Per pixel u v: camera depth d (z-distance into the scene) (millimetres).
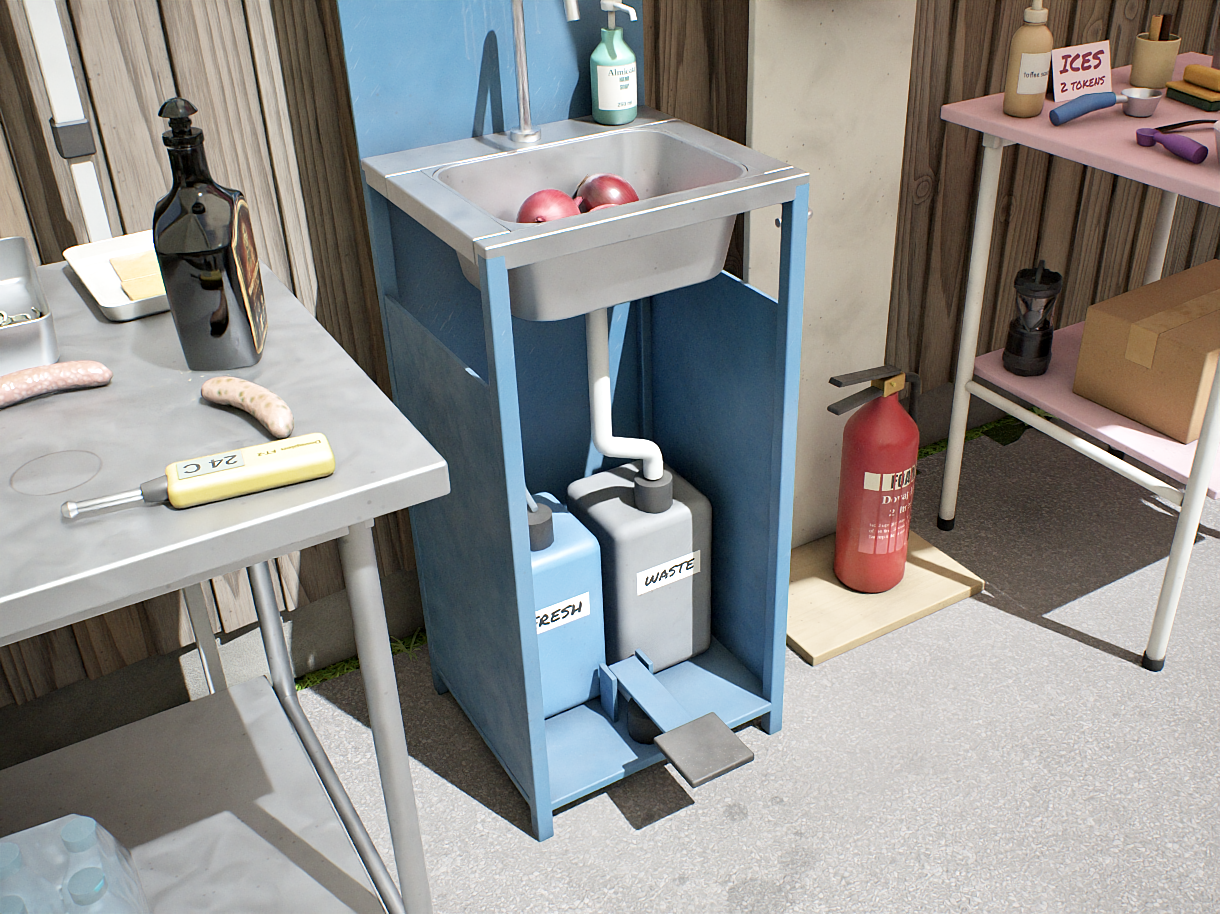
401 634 2085
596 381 1583
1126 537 2283
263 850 1374
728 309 1652
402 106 1528
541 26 1576
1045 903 1588
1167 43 1942
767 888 1623
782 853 1672
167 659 1873
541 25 1575
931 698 1926
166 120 1520
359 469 919
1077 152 1737
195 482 872
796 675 1983
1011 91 1855
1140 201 2573
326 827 1400
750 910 1594
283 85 1570
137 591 841
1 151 1442
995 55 2168
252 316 1050
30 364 1072
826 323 2039
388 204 1575
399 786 1113
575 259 1357
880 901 1599
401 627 2078
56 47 1308
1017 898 1596
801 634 2037
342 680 2008
